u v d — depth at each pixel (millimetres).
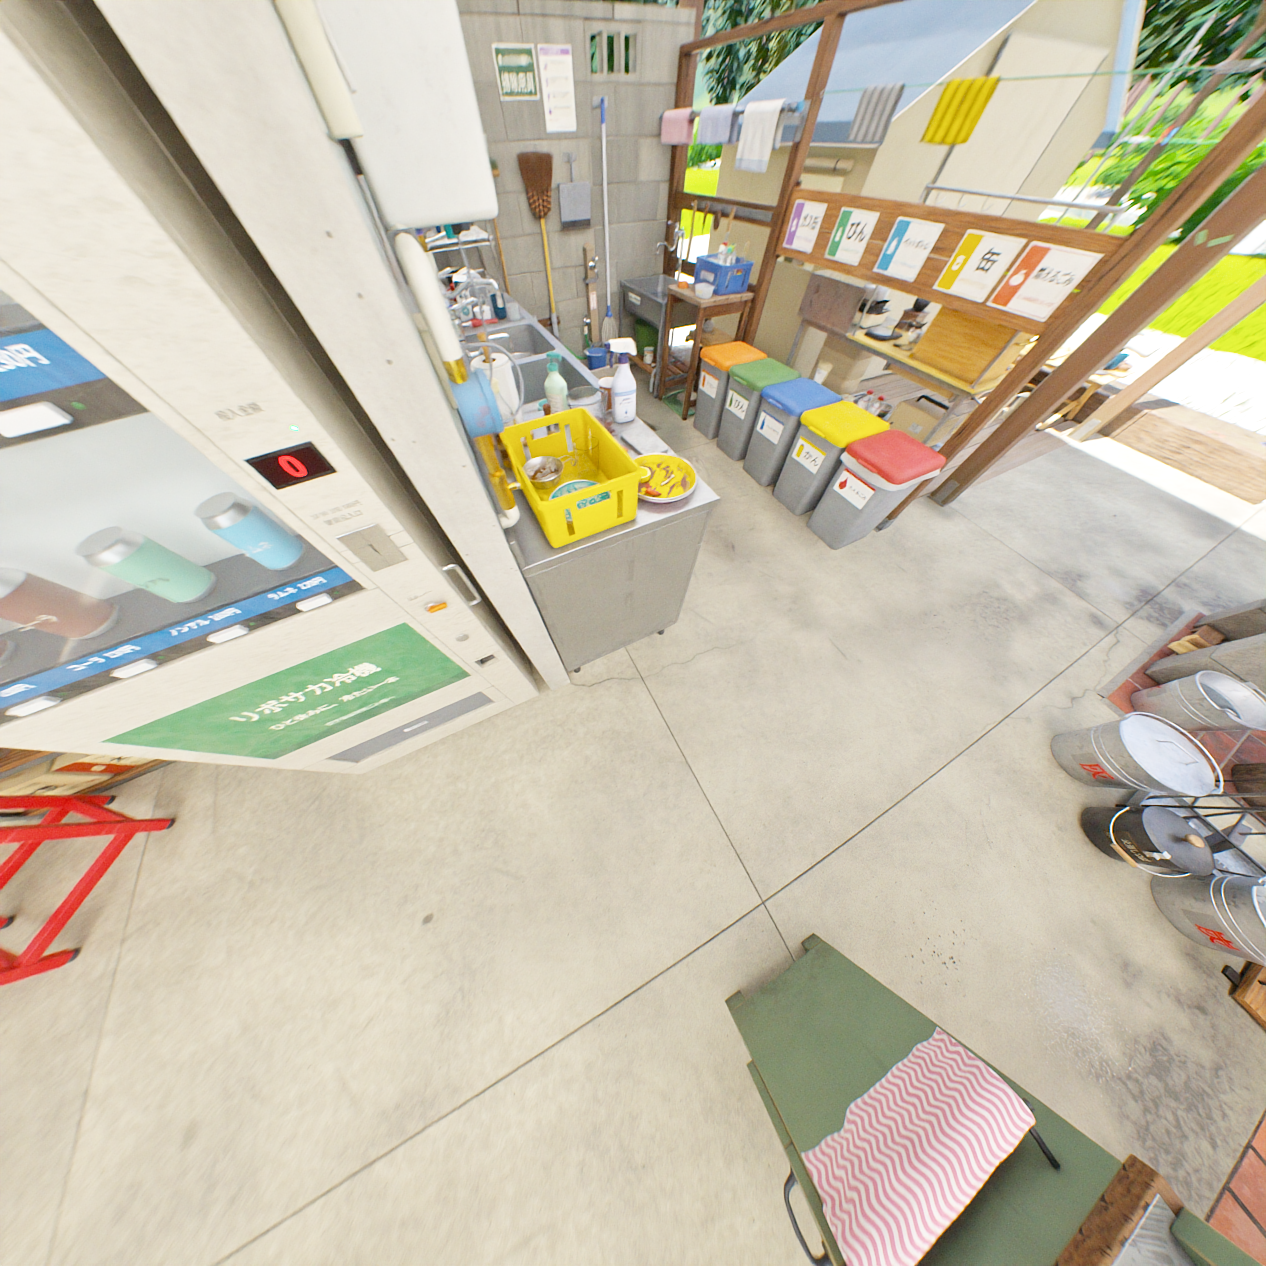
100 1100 830
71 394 260
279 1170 771
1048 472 2258
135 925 1034
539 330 1603
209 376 287
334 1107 828
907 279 1390
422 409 406
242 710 657
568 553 783
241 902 1068
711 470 2290
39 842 1071
